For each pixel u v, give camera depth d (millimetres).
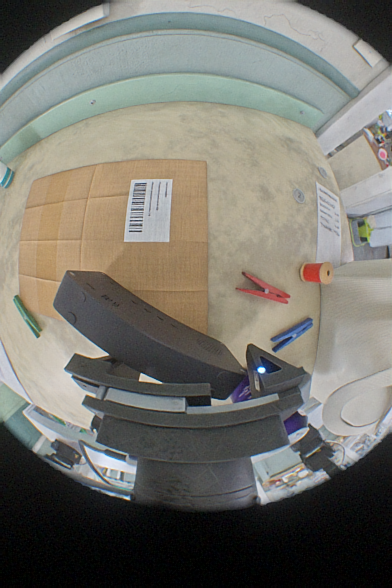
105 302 87
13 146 99
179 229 165
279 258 183
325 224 202
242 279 173
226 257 173
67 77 63
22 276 123
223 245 174
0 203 119
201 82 152
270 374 73
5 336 93
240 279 173
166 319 136
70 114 135
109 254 151
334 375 127
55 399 99
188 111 190
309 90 139
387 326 68
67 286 77
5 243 121
